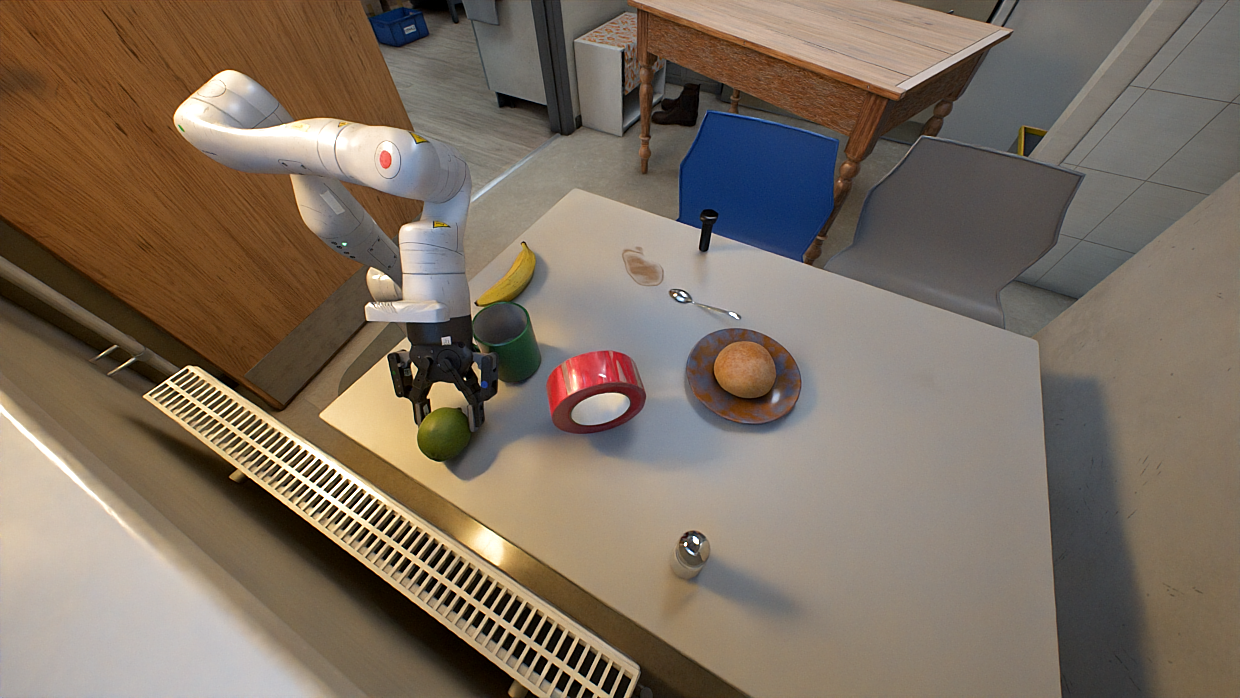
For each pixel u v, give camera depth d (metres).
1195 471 0.538
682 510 0.511
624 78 2.453
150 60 0.908
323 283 1.424
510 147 2.485
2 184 0.772
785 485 0.531
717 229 1.232
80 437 0.396
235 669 0.171
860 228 1.152
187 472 0.521
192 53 0.969
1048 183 0.915
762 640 0.432
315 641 0.305
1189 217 0.710
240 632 0.179
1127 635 0.534
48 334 0.842
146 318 1.027
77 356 0.813
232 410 0.605
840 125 1.380
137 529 0.204
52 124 0.807
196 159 1.024
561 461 0.547
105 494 0.215
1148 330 0.694
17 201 0.792
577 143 2.523
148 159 0.944
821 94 1.374
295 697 0.166
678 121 2.661
